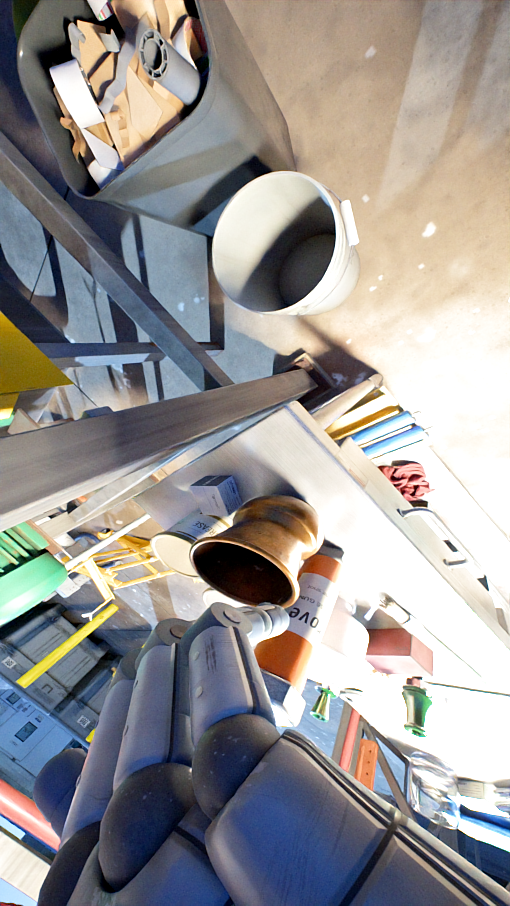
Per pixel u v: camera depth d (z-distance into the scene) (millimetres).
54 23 533
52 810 86
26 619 4704
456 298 844
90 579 3487
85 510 1310
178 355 703
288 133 785
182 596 2683
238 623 80
